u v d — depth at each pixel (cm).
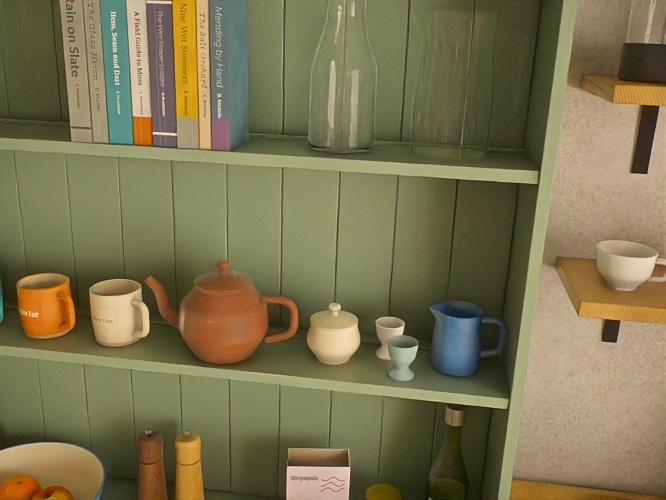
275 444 131.3
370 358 112.3
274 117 111.9
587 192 111.7
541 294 118.1
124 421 134.9
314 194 114.9
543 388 123.4
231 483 135.7
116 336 111.9
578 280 104.1
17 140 100.4
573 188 111.8
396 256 116.1
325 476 118.2
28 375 134.9
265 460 132.7
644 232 112.3
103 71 95.8
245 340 105.7
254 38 108.5
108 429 136.0
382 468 129.4
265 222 117.7
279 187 115.4
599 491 125.0
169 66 94.0
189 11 91.3
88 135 98.8
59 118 117.5
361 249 116.6
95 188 120.5
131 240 122.5
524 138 107.2
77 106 97.7
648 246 102.3
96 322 111.6
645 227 112.0
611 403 122.3
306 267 119.1
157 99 95.7
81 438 137.7
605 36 104.2
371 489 121.9
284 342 116.9
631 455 124.9
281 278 120.6
